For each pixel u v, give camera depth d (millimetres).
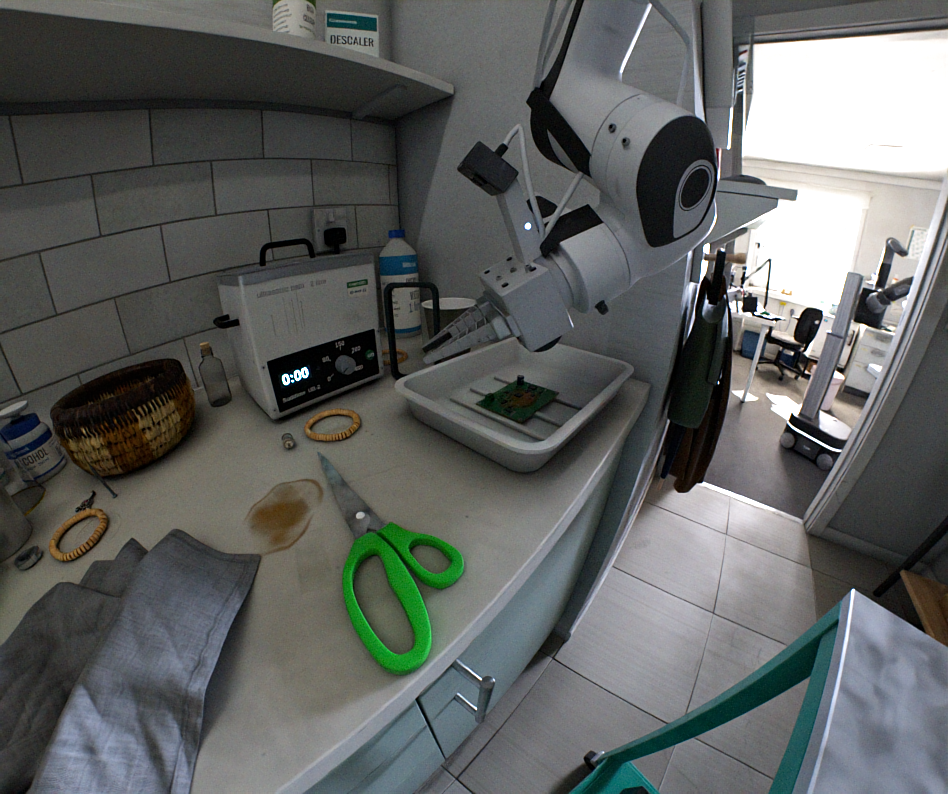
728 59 330
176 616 135
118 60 195
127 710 85
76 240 293
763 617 749
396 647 163
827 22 408
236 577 193
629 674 720
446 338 326
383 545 224
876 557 752
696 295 883
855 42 413
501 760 555
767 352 3171
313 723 118
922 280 516
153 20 170
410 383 411
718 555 1040
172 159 360
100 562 180
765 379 2599
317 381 425
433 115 567
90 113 241
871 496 767
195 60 254
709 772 416
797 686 513
